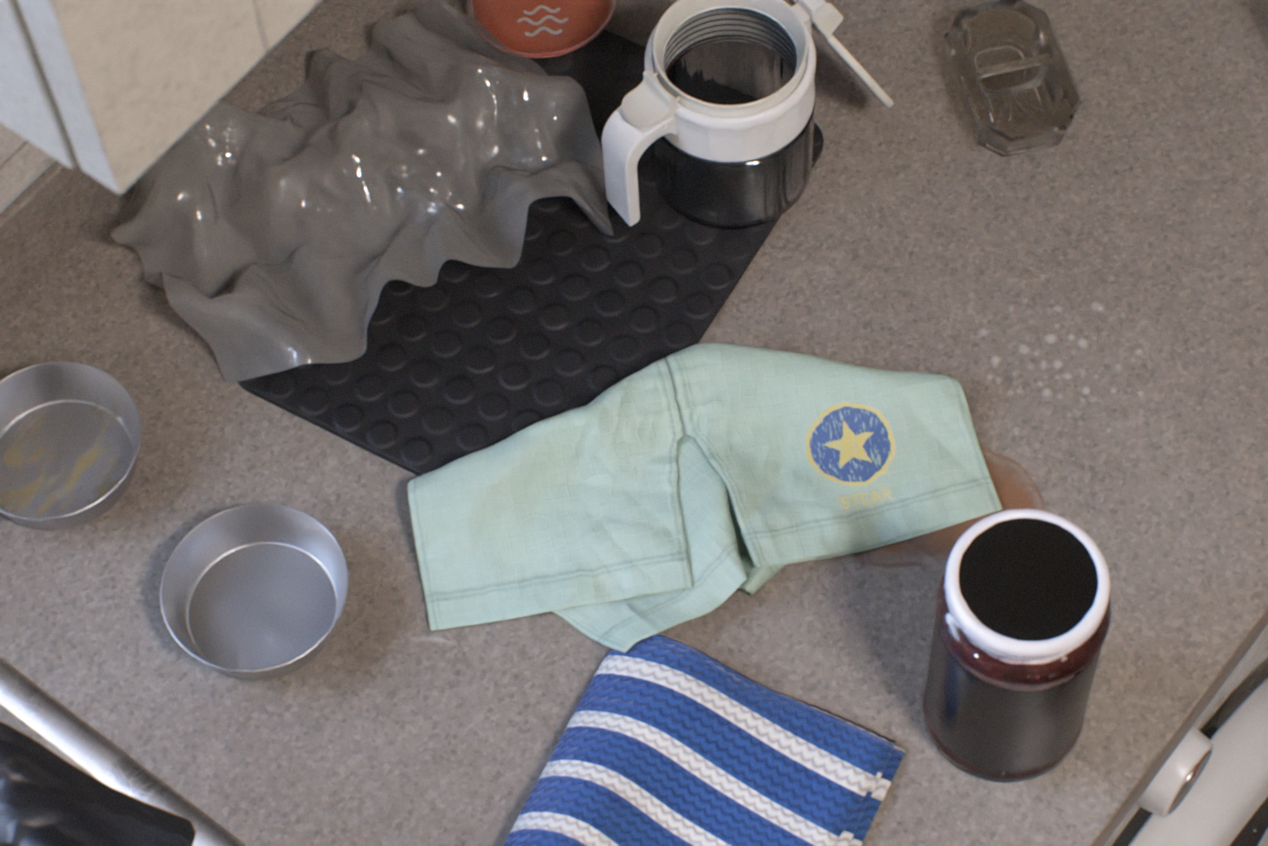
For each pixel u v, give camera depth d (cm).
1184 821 152.3
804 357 138.2
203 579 134.8
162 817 118.7
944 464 136.3
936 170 145.4
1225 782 154.3
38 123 86.2
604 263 142.7
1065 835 127.0
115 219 145.8
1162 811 141.2
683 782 127.4
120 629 134.0
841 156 146.0
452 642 132.9
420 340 140.9
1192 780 142.2
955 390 137.3
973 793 128.1
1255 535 134.1
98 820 116.7
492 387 139.3
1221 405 137.8
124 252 144.7
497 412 138.6
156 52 84.0
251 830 128.6
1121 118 146.5
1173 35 149.1
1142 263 142.0
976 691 120.3
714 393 137.0
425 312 141.7
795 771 128.2
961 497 135.5
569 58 149.3
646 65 136.9
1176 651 131.3
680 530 134.1
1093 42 149.1
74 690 132.5
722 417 136.8
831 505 135.1
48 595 135.0
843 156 146.0
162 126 86.6
